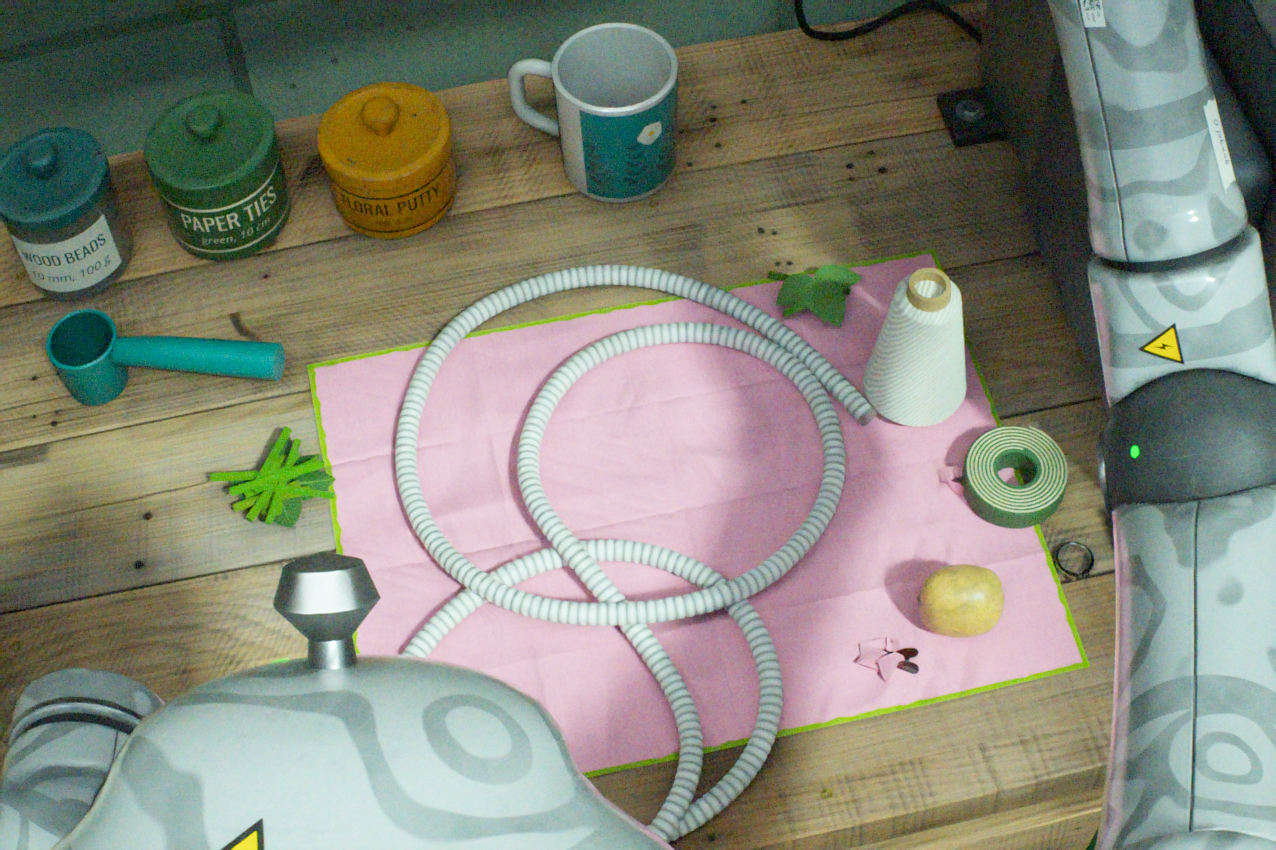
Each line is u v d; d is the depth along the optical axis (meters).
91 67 1.257
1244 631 0.673
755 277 1.223
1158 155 0.733
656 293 1.218
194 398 1.185
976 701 1.053
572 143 1.224
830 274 1.201
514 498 1.135
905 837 1.094
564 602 1.062
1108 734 1.038
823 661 1.069
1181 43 0.722
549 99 1.316
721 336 1.181
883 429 1.154
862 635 1.076
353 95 1.235
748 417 1.162
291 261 1.244
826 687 1.060
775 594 1.094
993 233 1.238
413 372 1.188
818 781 1.030
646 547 1.098
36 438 1.172
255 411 1.178
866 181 1.265
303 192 1.277
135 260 1.250
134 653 1.086
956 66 1.323
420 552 1.117
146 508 1.141
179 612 1.100
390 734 0.370
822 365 1.164
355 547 1.120
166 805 0.364
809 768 1.035
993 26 1.245
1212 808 0.612
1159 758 0.641
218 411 1.179
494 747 0.376
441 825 0.359
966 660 1.066
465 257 1.240
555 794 0.379
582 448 1.153
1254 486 0.741
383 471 1.148
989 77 1.279
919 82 1.315
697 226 1.248
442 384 1.182
